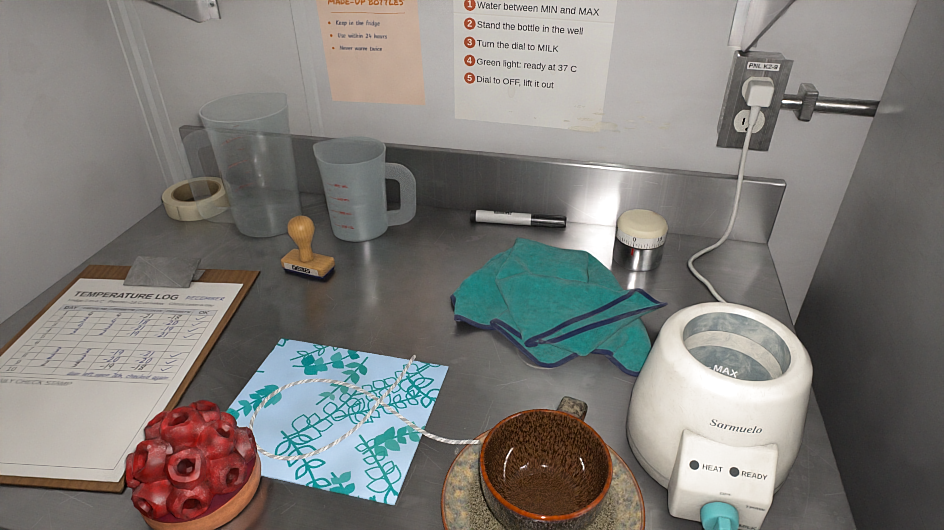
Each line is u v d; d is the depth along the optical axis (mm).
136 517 473
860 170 684
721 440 432
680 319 476
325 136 894
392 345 640
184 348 631
